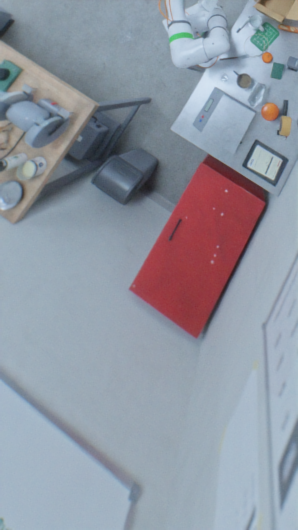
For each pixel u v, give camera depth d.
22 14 2.380
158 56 2.294
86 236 1.367
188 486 0.681
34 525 0.594
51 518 0.612
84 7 2.395
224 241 1.219
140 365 0.983
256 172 1.258
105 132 1.915
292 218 0.963
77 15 2.378
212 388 0.846
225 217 1.242
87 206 1.558
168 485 0.757
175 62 1.037
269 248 1.018
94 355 0.937
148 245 1.534
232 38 1.410
